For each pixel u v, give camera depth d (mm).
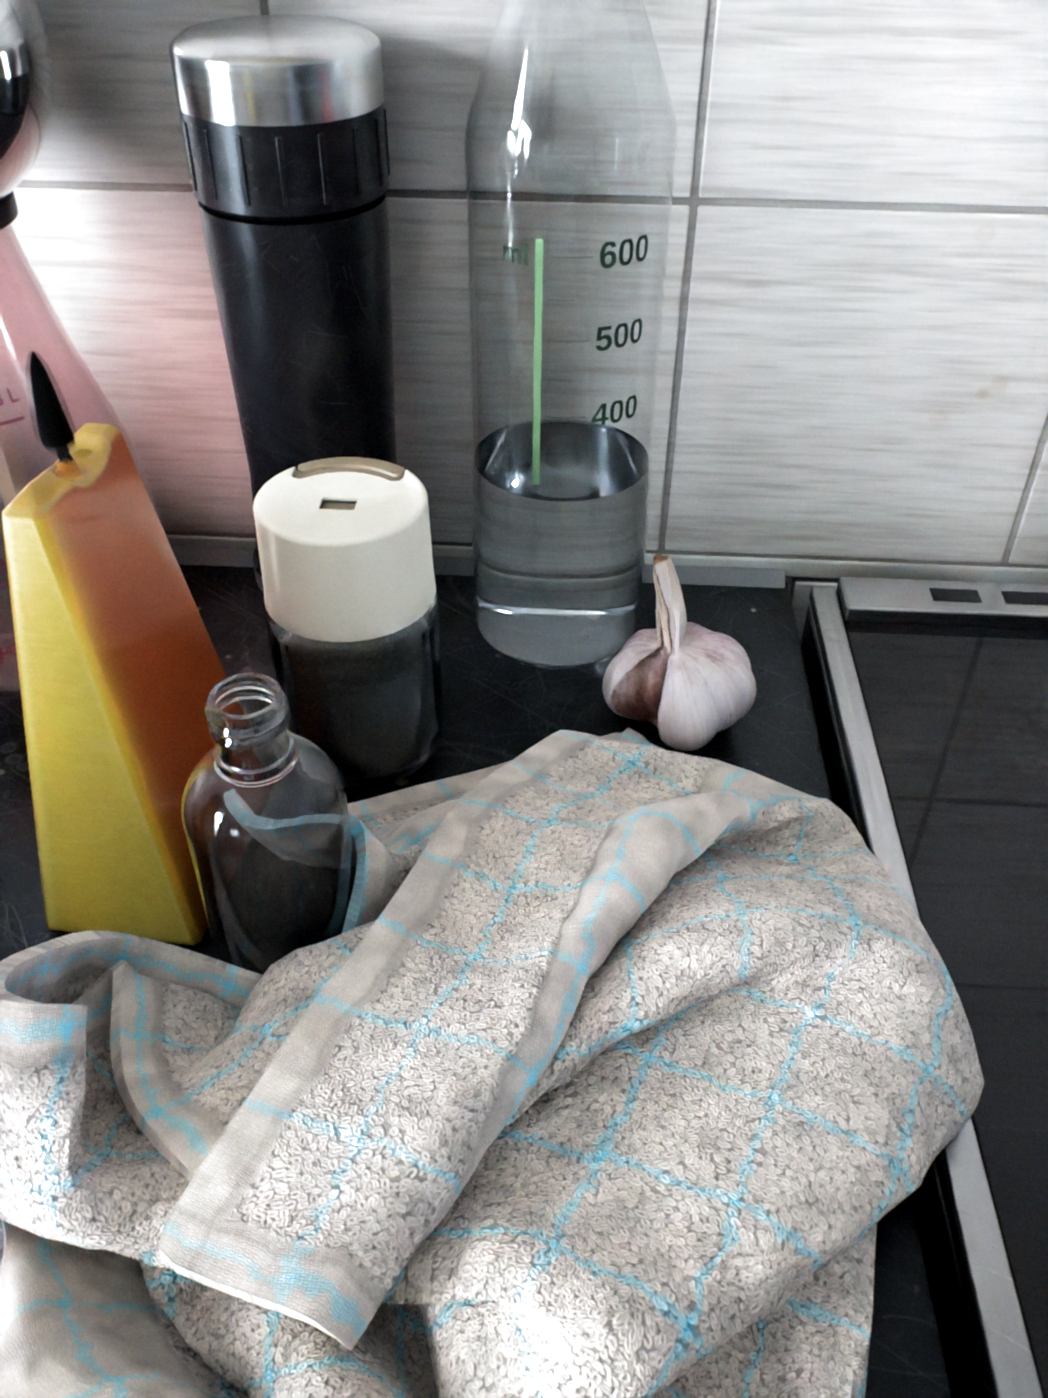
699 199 441
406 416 503
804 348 474
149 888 363
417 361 487
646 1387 218
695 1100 270
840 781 438
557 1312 221
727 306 465
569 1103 272
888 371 478
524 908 306
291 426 427
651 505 523
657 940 291
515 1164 260
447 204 447
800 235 446
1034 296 455
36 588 306
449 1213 247
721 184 436
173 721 360
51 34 418
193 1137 246
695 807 327
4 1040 233
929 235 443
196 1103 255
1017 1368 266
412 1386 241
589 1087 275
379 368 429
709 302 464
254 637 505
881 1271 298
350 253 394
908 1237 305
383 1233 227
